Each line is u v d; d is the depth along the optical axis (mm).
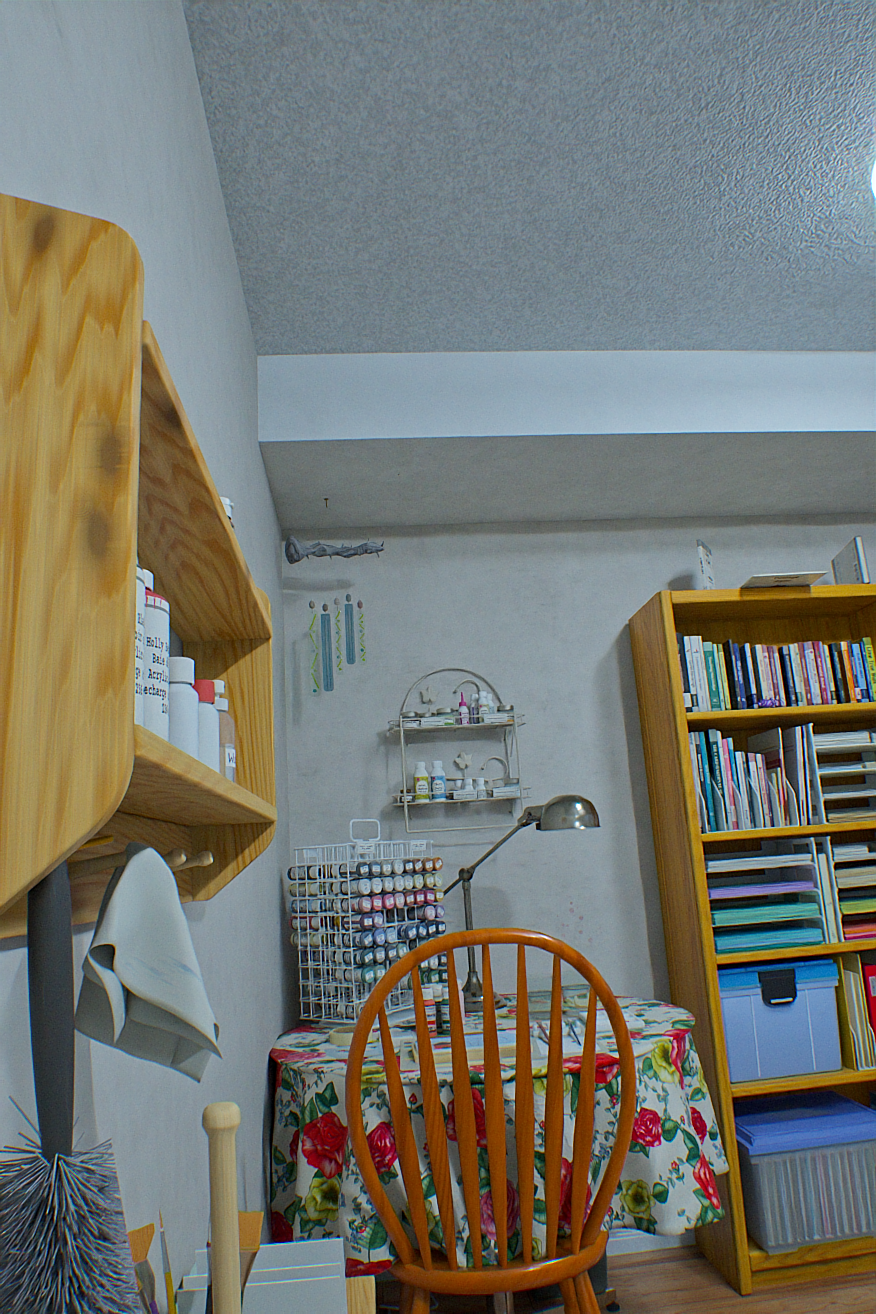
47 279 488
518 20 1376
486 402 2288
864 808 2677
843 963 2403
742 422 2337
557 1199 1434
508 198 1773
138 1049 630
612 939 2584
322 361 2277
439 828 2619
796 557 2921
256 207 1748
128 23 960
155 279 1073
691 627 2805
